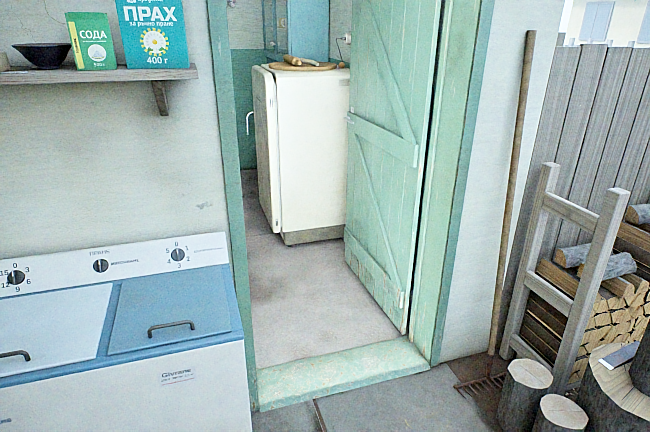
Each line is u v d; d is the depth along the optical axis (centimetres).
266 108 263.0
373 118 220.2
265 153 287.1
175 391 107.6
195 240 135.8
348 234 272.9
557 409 149.9
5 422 96.3
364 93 226.4
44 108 113.6
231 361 109.3
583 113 171.7
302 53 326.7
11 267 121.4
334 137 283.2
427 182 182.7
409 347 214.5
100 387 100.4
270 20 409.8
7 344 101.4
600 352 157.6
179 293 120.8
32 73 94.5
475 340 208.3
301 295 256.1
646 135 187.9
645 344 139.6
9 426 97.1
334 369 200.5
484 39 143.9
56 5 105.6
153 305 115.7
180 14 101.9
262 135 290.1
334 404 183.9
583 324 164.2
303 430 172.0
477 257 185.9
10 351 99.3
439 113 169.1
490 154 165.6
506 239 172.9
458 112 157.6
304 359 207.2
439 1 157.8
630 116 180.3
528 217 185.7
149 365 102.1
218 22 117.1
